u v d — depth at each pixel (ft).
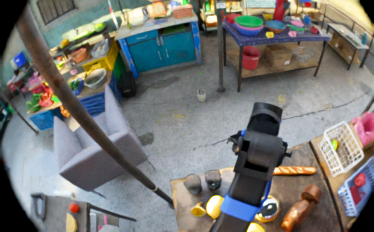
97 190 5.206
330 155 2.248
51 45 9.260
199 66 8.840
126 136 3.817
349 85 6.922
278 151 0.753
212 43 10.197
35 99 6.314
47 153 6.344
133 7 9.313
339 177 1.968
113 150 1.921
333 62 8.251
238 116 6.641
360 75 7.325
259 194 0.728
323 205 1.775
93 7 8.486
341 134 2.319
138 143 4.247
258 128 0.986
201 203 2.148
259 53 6.768
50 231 2.027
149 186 2.988
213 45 10.034
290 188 2.099
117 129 3.970
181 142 6.217
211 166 5.518
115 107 4.339
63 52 7.095
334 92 6.765
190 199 2.234
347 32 7.472
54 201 2.533
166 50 7.965
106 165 3.942
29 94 10.266
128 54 7.708
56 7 7.342
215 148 5.918
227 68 8.515
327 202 1.782
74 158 3.480
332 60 8.382
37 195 2.318
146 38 7.339
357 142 1.916
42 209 2.283
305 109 6.412
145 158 4.723
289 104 6.690
